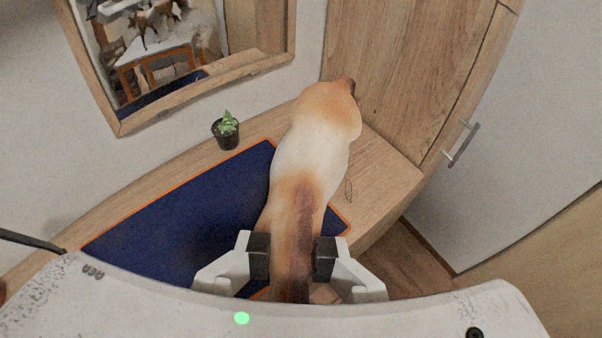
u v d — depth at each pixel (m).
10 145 0.192
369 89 0.524
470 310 0.054
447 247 1.141
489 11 0.203
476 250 0.945
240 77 0.501
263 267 0.099
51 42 0.175
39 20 0.140
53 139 0.267
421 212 1.232
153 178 0.474
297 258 0.102
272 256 0.113
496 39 0.224
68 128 0.285
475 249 0.950
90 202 0.413
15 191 0.230
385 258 1.282
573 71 0.288
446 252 1.161
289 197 0.131
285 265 0.103
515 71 0.478
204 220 0.417
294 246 0.106
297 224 0.115
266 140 0.540
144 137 0.434
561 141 0.406
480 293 0.060
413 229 1.343
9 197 0.221
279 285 0.097
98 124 0.334
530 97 0.466
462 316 0.052
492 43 0.231
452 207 1.012
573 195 0.399
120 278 0.058
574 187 0.391
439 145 0.431
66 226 0.382
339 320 0.057
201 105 0.485
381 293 0.075
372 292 0.076
